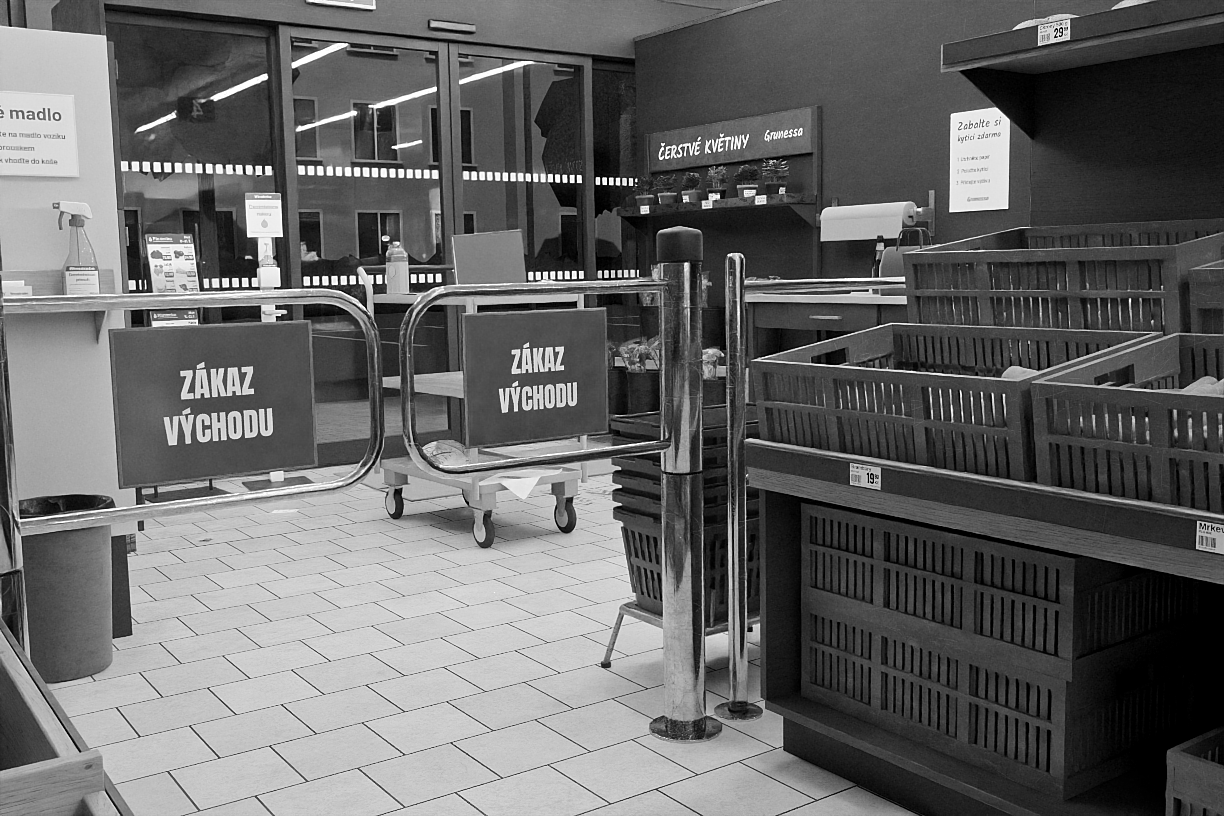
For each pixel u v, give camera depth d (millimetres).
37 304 1739
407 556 4133
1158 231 2428
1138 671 2202
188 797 2257
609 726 2566
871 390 2043
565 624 3308
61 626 2892
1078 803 1898
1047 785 1929
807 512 2326
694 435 2435
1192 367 1965
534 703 2710
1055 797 1918
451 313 6423
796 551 2390
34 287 3063
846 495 2108
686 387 2418
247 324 1929
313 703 2737
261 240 5476
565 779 2304
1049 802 1904
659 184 6582
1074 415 1726
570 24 6663
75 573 2895
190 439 1891
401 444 6314
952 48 2510
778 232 6062
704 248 6553
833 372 2098
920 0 5212
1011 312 2311
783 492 2245
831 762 2307
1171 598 2057
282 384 1971
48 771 945
